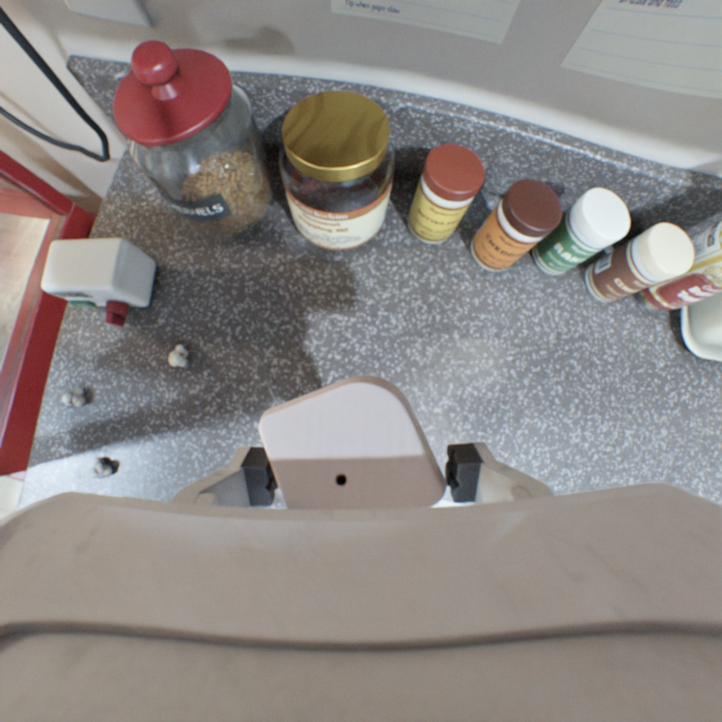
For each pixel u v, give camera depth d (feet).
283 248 1.163
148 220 1.175
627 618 0.173
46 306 1.289
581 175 0.971
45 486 1.038
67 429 1.067
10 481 3.826
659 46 0.635
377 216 0.997
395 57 0.798
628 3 0.584
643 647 0.166
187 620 0.185
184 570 0.221
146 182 1.197
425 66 0.807
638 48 0.643
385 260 1.162
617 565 0.206
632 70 0.682
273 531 0.263
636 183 0.927
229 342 1.118
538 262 1.146
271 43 0.809
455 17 0.662
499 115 0.888
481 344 1.129
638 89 0.720
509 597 0.195
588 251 0.940
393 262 1.162
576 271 1.172
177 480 1.055
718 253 0.816
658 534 0.226
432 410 1.098
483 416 1.097
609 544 0.224
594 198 0.856
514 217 0.849
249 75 0.896
